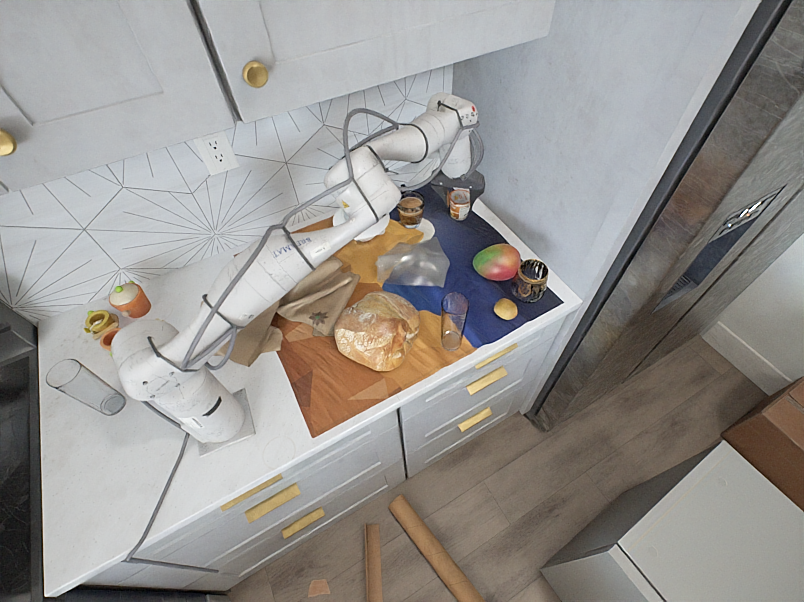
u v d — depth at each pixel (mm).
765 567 899
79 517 768
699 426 1762
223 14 520
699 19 574
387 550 1510
